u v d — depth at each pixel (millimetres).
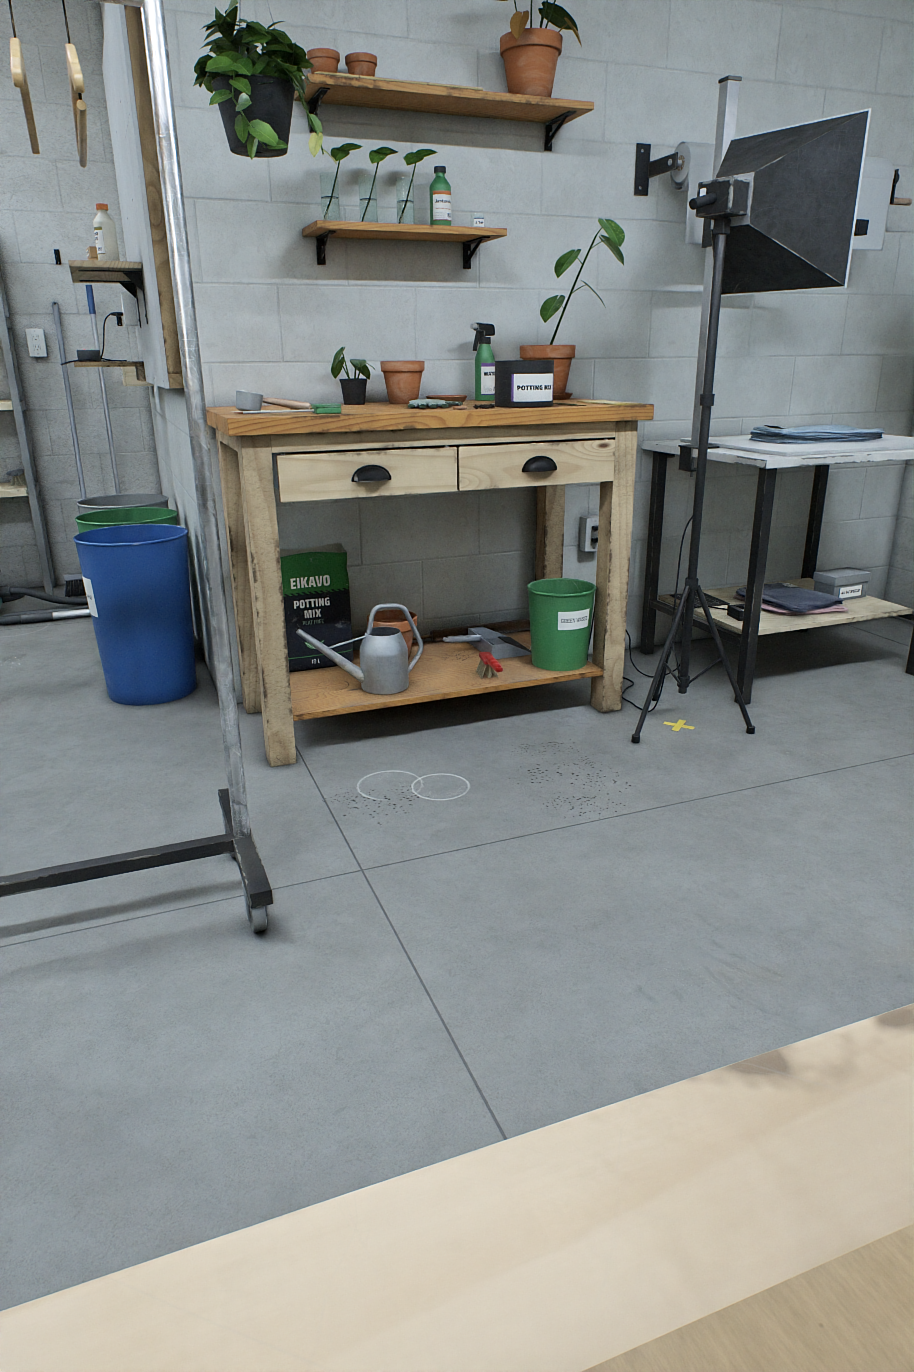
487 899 1792
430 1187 146
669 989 1533
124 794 2240
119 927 1716
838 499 3444
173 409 3027
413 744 2512
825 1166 149
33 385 4028
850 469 3418
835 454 2574
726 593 3187
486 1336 124
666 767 2357
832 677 2997
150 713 2751
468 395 2777
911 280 3241
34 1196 1167
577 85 2598
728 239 2245
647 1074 1353
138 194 2430
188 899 1802
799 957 1612
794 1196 144
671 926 1702
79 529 3019
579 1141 154
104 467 4242
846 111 2934
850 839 2000
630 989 1534
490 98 2354
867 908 1752
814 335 3166
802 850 1957
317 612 2638
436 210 2470
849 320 3199
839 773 2314
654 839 2007
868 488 3481
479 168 2573
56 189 3827
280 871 1897
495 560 2994
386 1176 1190
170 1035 1441
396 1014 1481
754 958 1610
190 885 1850
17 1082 1351
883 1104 161
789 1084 166
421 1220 140
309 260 2487
